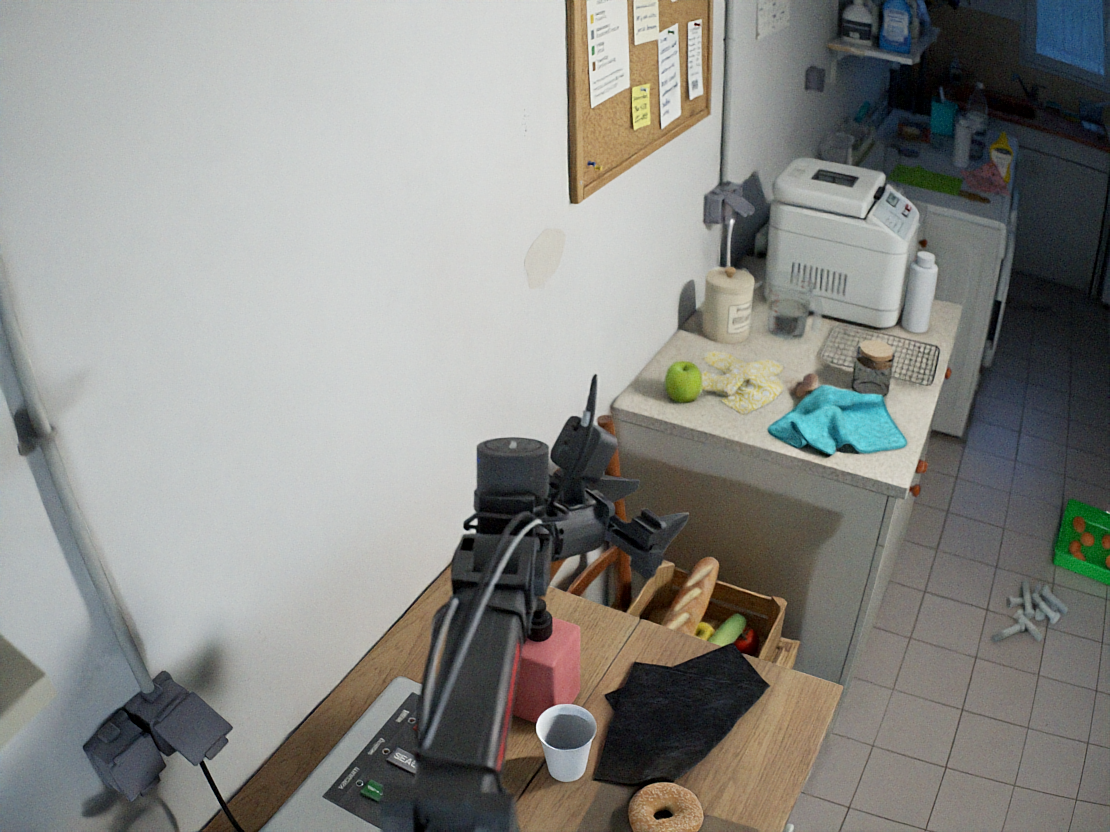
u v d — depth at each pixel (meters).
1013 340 3.791
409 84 1.049
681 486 1.876
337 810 0.974
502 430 1.490
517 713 1.181
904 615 2.505
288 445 1.037
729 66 1.957
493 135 1.239
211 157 0.819
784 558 1.838
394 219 1.100
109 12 0.653
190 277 0.840
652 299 1.929
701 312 2.175
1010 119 3.936
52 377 0.722
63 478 0.736
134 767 0.845
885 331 2.090
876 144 3.323
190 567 0.937
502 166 1.282
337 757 1.036
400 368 1.196
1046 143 3.906
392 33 0.993
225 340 0.906
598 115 1.476
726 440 1.764
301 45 0.875
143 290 0.792
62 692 0.799
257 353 0.953
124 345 0.789
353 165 1.006
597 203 1.581
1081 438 3.169
